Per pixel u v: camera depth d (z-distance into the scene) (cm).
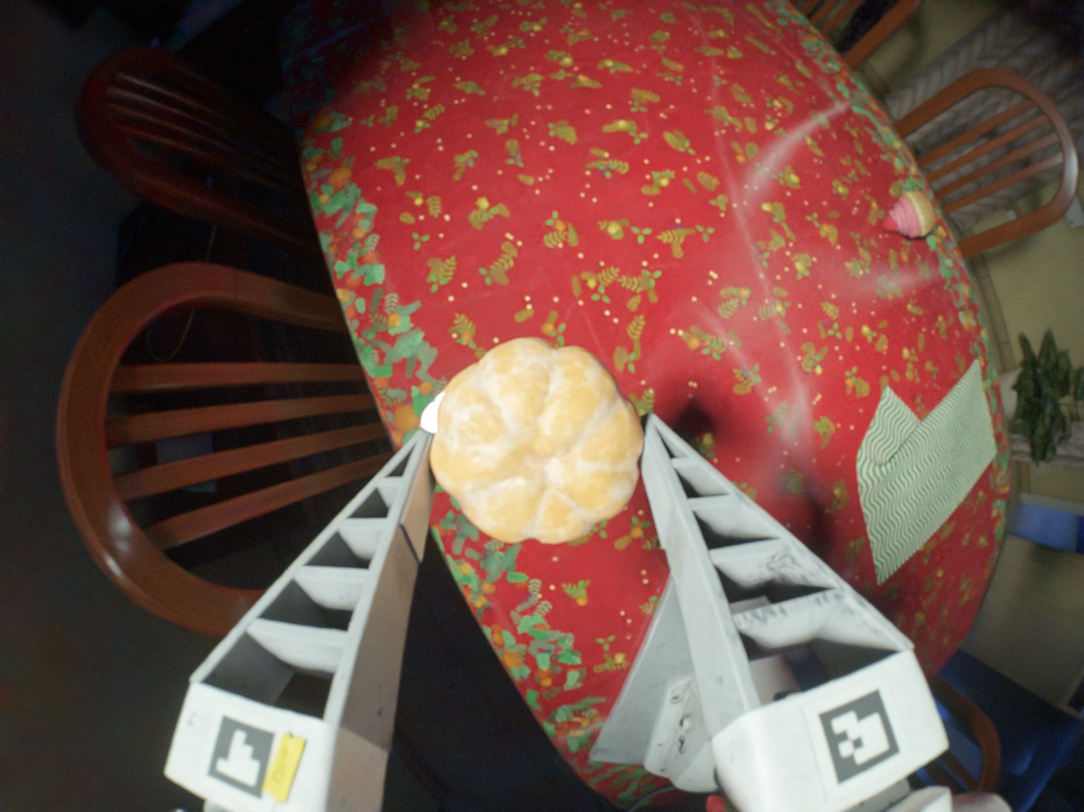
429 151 38.9
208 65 75.0
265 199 78.4
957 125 79.1
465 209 39.1
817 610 6.1
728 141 38.6
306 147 38.4
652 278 39.1
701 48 38.2
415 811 97.1
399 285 39.2
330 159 38.5
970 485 39.3
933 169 107.6
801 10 46.4
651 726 38.7
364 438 43.5
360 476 40.9
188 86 29.7
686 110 38.5
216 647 68.9
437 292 39.3
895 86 98.2
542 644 40.2
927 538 39.5
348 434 41.1
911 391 39.2
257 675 6.4
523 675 40.2
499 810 119.9
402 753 112.2
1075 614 33.9
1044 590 52.3
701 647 7.0
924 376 39.2
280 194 87.2
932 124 88.8
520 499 10.2
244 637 6.2
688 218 39.0
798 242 38.9
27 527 29.5
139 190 22.9
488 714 118.3
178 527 19.8
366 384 115.7
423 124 38.8
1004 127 54.9
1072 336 64.2
